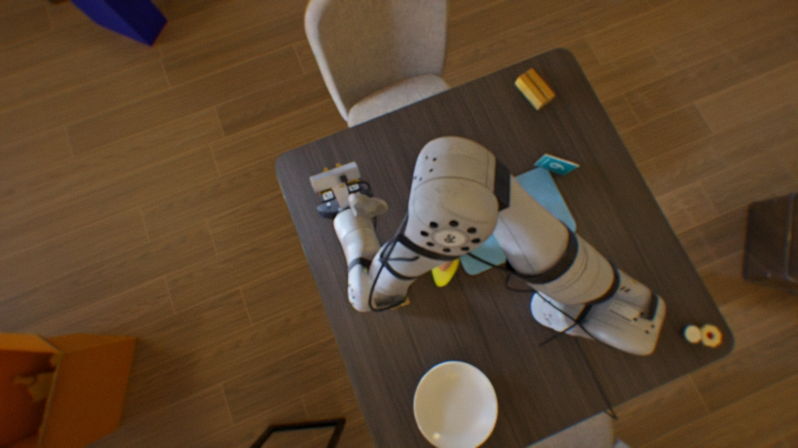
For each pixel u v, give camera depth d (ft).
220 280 5.260
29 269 5.300
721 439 4.842
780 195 5.477
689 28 6.026
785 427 4.870
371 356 2.721
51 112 5.773
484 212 1.029
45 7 6.137
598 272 1.443
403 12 3.409
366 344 2.737
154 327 5.137
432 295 2.805
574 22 6.058
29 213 5.460
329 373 5.011
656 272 2.834
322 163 3.015
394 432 2.620
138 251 5.345
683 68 5.887
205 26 6.065
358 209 2.204
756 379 4.984
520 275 1.449
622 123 5.709
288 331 5.120
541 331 2.752
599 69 5.891
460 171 1.070
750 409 4.912
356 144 3.047
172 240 5.374
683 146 5.632
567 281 1.388
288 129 5.708
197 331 5.124
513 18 6.078
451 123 3.080
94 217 5.445
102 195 5.510
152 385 4.990
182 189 5.525
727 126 5.692
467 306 2.789
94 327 5.140
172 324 5.144
